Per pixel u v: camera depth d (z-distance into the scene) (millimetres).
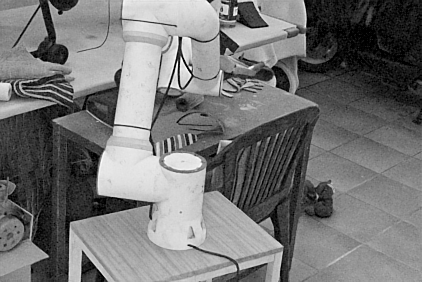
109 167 2031
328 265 3251
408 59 4549
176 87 2430
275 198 2742
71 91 2639
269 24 3488
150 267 1994
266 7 4186
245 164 2480
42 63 2578
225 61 2530
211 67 2295
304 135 2656
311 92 4916
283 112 2794
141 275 1961
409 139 4423
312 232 3464
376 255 3347
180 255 2053
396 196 3822
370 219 3607
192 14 2048
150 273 1972
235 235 2161
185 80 2431
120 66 2879
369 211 3671
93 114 2616
